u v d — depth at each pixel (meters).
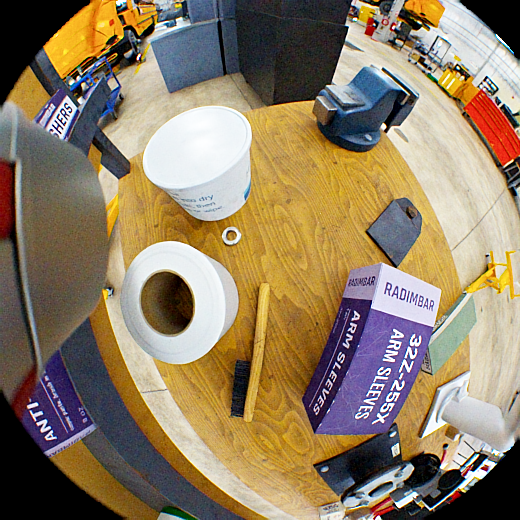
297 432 0.245
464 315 0.270
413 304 0.211
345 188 0.354
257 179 0.346
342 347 0.231
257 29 0.688
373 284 0.223
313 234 0.328
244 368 0.260
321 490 0.187
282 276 0.310
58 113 0.055
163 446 0.124
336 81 1.725
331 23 0.517
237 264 0.310
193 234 0.316
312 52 0.763
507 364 0.989
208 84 1.583
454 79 1.804
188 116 0.218
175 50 1.003
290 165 0.357
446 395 0.245
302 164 0.359
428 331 0.203
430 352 0.251
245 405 0.237
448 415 0.198
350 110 0.278
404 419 0.249
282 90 1.068
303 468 0.216
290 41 0.655
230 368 0.271
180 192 0.208
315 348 0.287
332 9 0.404
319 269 0.316
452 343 0.256
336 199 0.347
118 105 1.524
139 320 0.182
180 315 0.274
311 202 0.342
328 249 0.324
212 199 0.244
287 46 0.692
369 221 0.342
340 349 0.234
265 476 0.206
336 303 0.305
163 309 0.237
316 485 0.195
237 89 1.560
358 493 0.109
